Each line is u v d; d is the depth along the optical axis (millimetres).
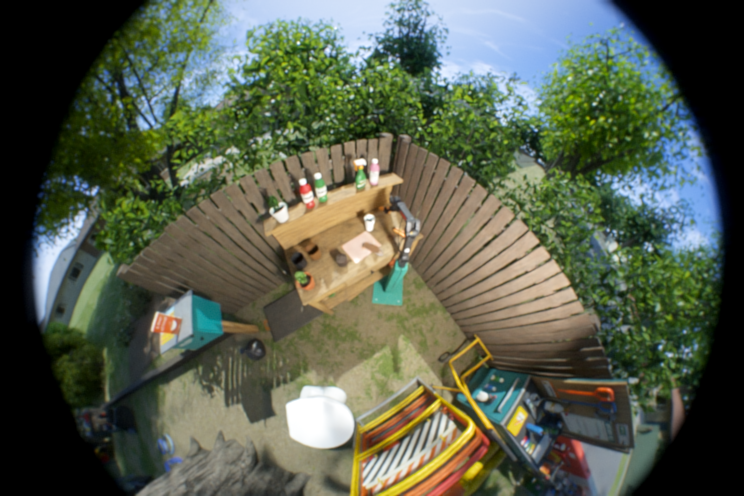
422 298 1834
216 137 791
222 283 977
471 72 570
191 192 759
